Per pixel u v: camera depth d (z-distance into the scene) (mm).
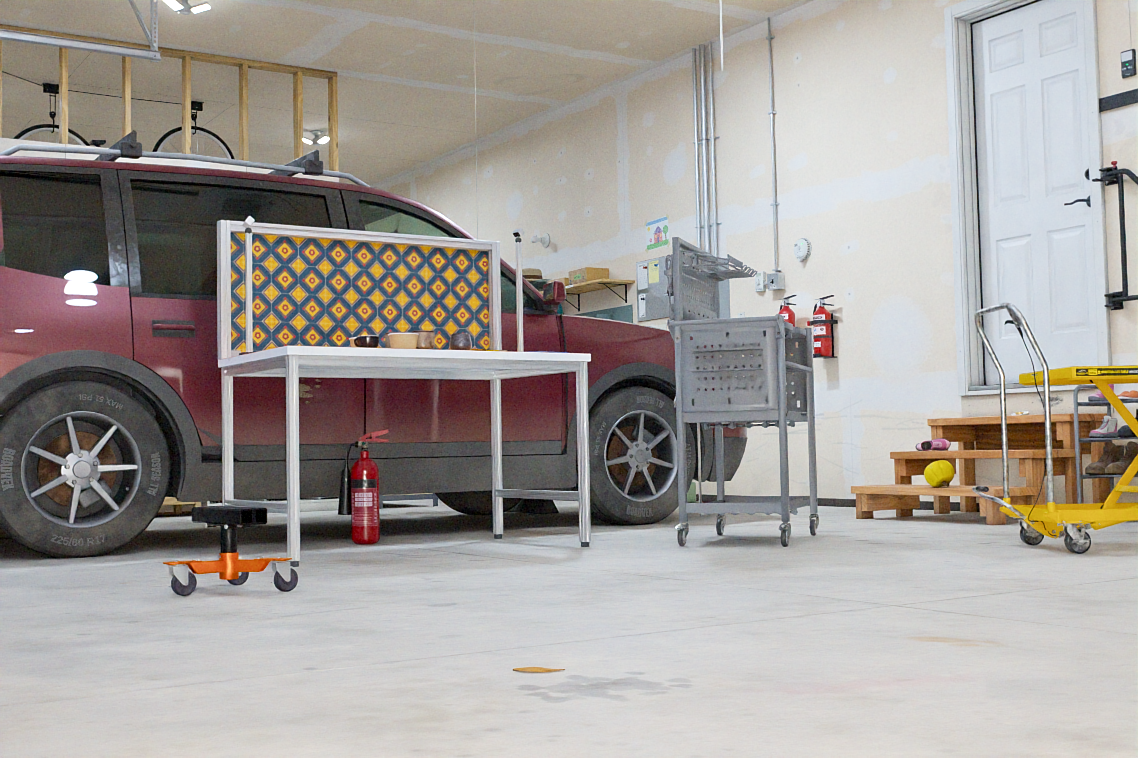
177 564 3695
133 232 5471
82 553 5197
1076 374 4511
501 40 9083
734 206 9018
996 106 7288
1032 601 3209
